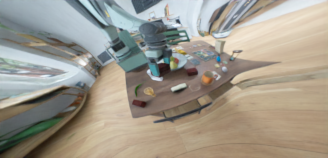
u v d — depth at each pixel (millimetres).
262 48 1370
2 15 1612
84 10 223
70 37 1782
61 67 1662
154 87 650
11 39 1447
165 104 527
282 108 752
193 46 896
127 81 792
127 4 1568
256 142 648
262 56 1232
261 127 686
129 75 847
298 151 631
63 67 1610
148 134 913
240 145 645
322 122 701
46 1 1498
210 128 739
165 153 713
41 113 1519
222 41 579
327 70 297
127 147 847
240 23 2562
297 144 644
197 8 1781
